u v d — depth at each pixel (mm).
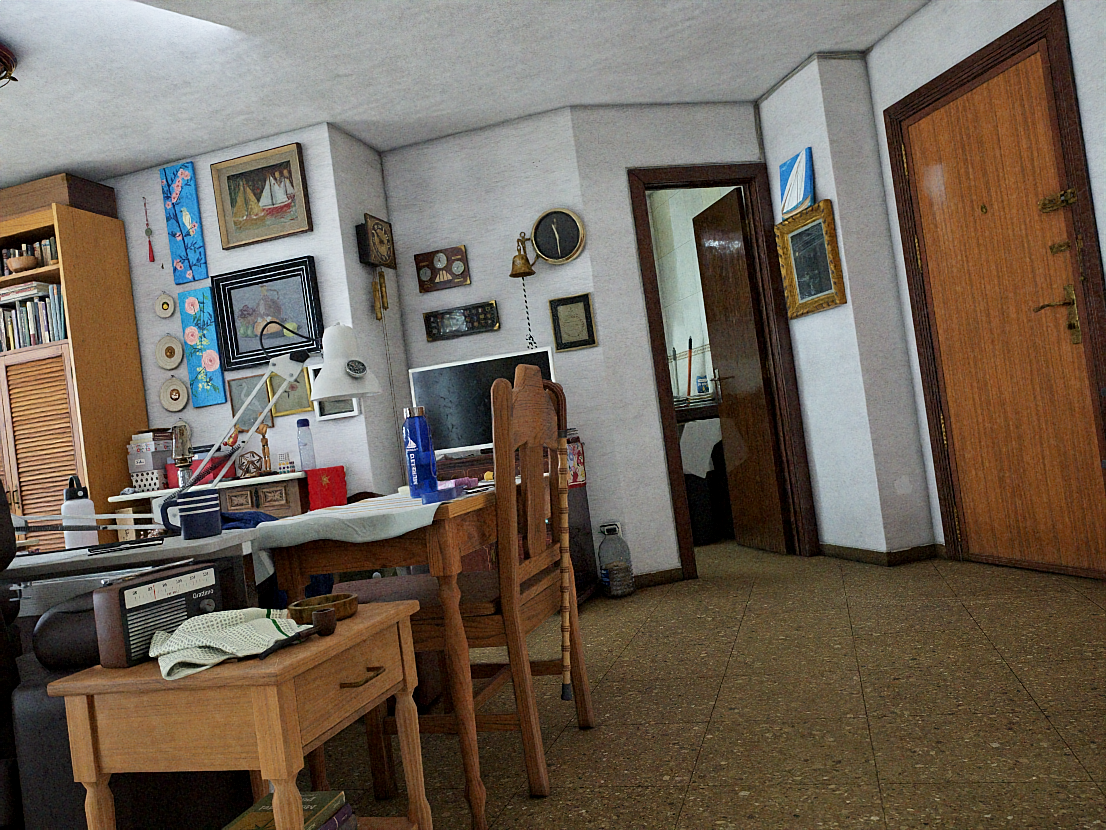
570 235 4346
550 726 2441
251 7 3057
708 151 4561
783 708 2337
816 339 4387
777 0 3531
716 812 1779
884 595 3481
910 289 4039
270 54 3418
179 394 4415
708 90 4409
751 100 4633
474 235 4529
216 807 1671
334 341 2031
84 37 3109
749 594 3838
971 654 2584
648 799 1883
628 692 2658
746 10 3583
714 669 2778
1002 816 1609
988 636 2742
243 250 4304
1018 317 3479
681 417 5504
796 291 4481
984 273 3622
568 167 4379
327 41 3375
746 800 1815
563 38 3616
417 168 4617
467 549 1921
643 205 4432
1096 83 3024
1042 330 3373
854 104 4145
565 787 2006
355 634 1295
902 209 4027
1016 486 3595
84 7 2919
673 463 4392
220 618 1278
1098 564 3257
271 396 4243
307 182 4195
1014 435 3572
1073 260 3196
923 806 1688
